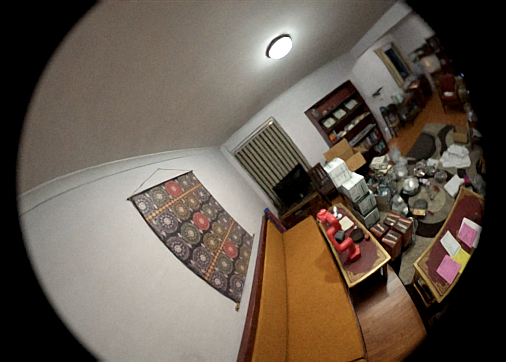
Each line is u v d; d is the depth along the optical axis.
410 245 0.741
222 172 2.503
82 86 0.147
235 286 1.006
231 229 1.596
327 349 0.382
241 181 3.013
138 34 0.191
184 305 0.581
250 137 3.226
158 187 1.075
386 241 0.877
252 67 1.078
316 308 0.891
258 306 0.918
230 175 2.723
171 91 0.703
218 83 1.009
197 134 1.672
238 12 0.365
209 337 0.478
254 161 3.320
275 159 3.238
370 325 0.436
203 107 1.210
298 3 0.358
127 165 0.859
